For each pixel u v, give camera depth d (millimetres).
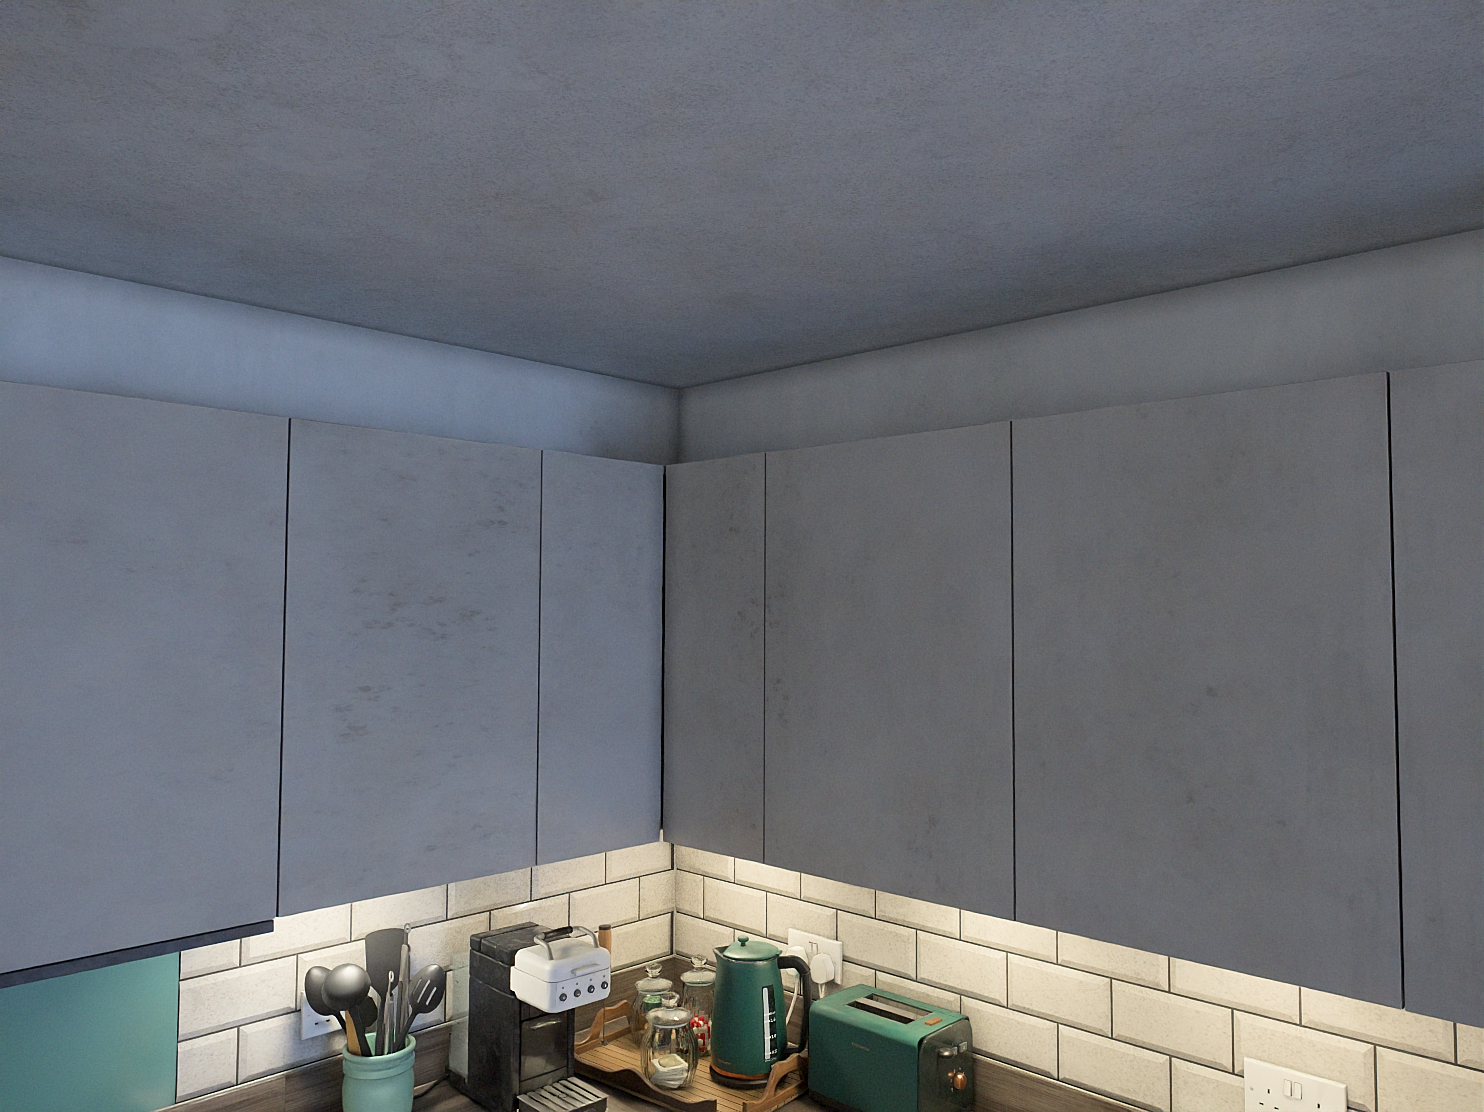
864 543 1816
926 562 1728
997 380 2099
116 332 1823
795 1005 2369
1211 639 1415
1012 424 1630
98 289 1806
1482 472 1216
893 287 1855
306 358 2054
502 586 1893
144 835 1476
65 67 1108
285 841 1611
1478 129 1236
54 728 1404
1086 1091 1910
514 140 1277
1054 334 2019
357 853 1690
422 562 1785
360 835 1695
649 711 2123
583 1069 2205
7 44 1063
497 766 1875
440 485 1813
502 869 1875
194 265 1752
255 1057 1941
